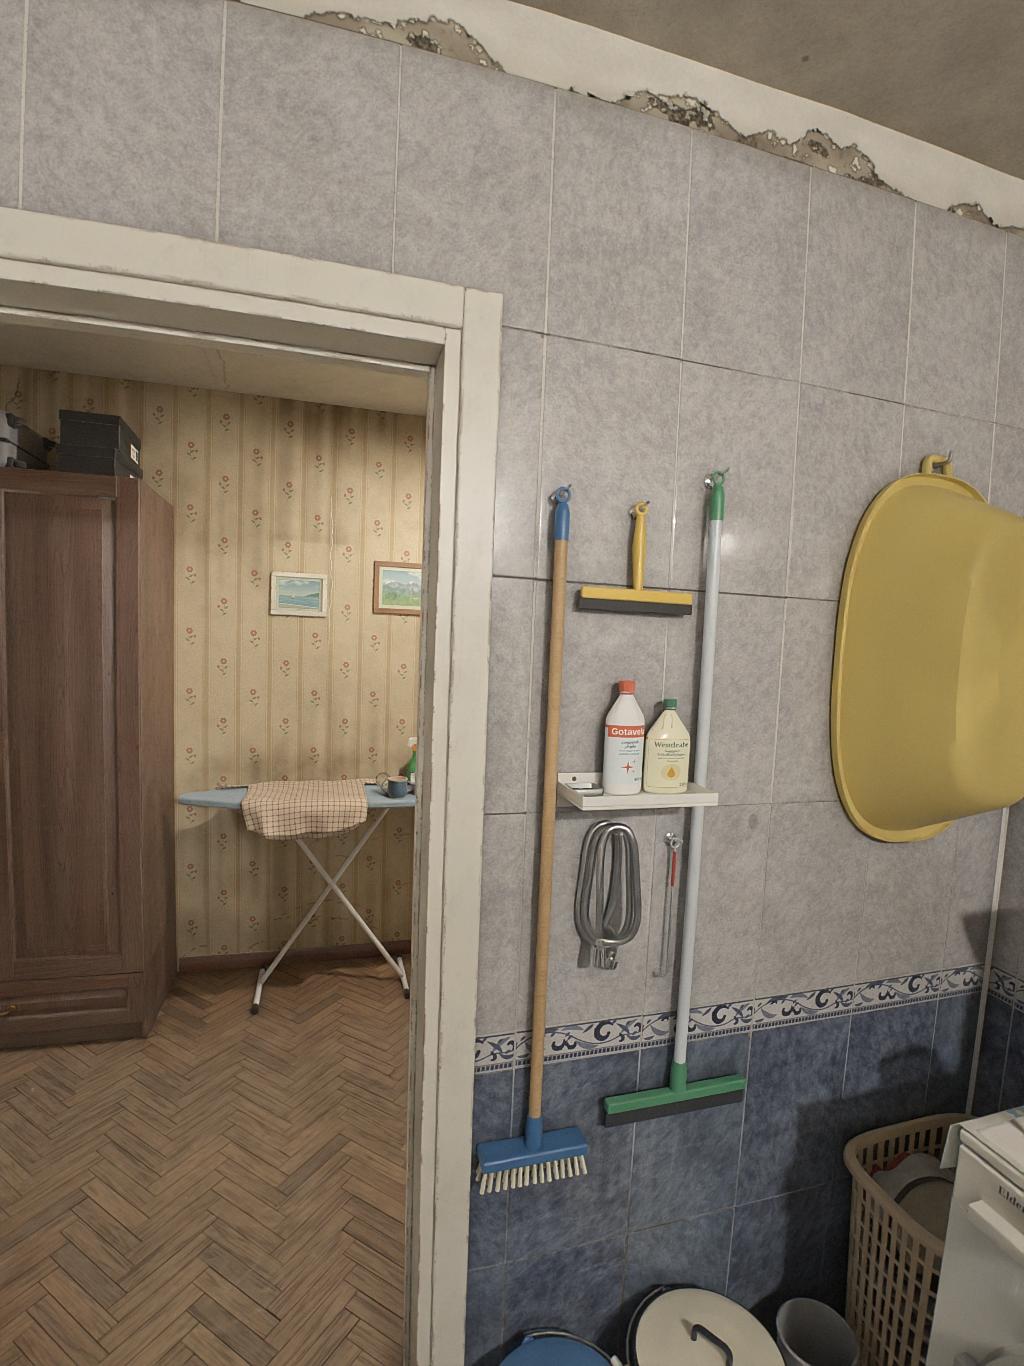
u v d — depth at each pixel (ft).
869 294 4.013
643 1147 4.118
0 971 7.325
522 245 3.384
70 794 7.380
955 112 3.800
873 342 4.053
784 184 3.781
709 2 3.224
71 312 3.069
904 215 4.038
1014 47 3.334
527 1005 3.794
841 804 4.304
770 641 4.031
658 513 3.740
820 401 3.979
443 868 3.573
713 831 4.040
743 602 3.952
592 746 3.757
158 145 2.879
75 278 2.839
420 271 3.253
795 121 3.781
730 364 3.784
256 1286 4.884
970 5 3.128
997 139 3.978
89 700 7.350
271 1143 6.355
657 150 3.541
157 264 2.892
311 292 3.085
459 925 3.588
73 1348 4.326
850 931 4.431
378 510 9.756
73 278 2.837
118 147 2.836
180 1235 5.278
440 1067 3.635
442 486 3.384
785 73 3.623
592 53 3.416
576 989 3.875
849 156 3.913
